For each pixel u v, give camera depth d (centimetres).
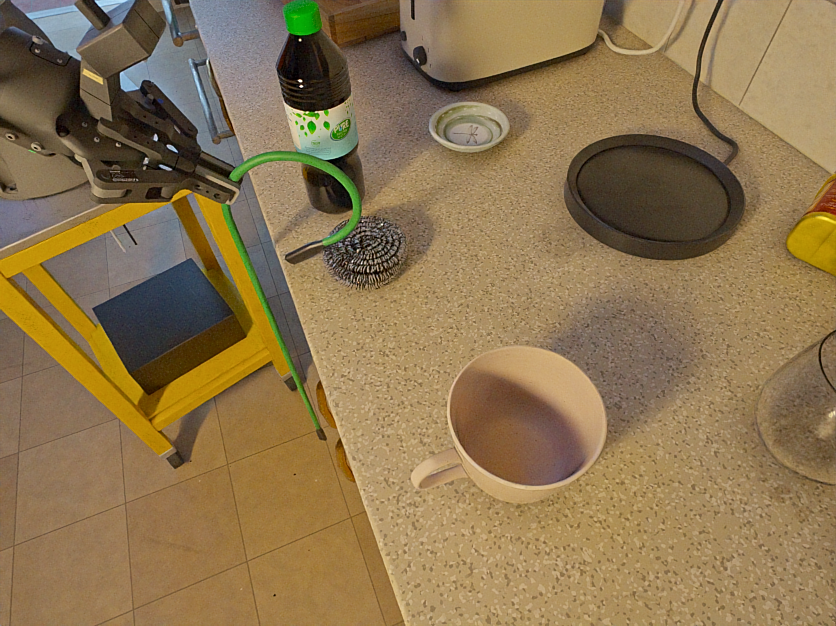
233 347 131.2
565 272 52.2
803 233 50.4
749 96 66.7
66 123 37.5
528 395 41.1
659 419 42.6
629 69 74.4
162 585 119.4
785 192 58.4
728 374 44.9
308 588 118.3
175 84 247.1
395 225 53.8
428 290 51.2
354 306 50.2
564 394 38.7
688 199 55.7
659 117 67.4
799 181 59.4
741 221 55.8
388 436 42.2
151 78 250.8
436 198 59.1
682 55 74.1
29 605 117.7
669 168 58.8
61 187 83.3
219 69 77.0
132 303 127.3
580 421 37.6
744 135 64.7
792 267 51.9
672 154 60.3
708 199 55.7
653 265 52.4
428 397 44.2
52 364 155.6
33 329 87.4
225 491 131.8
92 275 176.3
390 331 48.4
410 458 41.1
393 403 44.0
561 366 37.6
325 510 128.5
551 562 36.4
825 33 56.4
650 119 67.2
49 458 138.2
